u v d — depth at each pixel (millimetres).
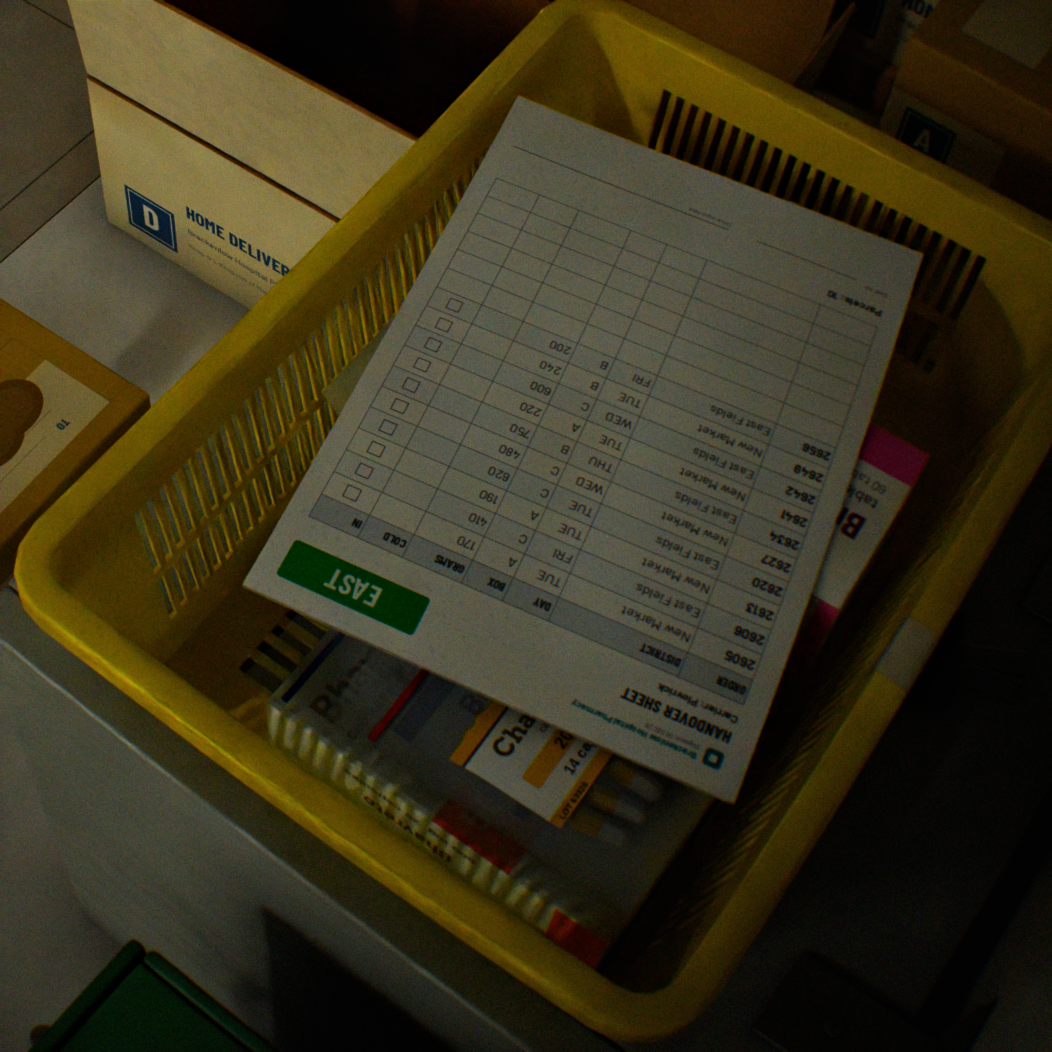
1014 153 618
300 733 496
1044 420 504
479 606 480
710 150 1025
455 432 515
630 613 478
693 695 463
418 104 1164
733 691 463
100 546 513
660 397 522
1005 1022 408
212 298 1075
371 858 433
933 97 630
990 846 509
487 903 423
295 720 493
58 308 1075
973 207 560
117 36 948
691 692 463
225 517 564
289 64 1192
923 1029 531
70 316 1070
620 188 573
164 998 523
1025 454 497
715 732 456
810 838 428
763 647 471
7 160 2170
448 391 524
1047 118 597
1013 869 574
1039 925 452
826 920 498
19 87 2250
